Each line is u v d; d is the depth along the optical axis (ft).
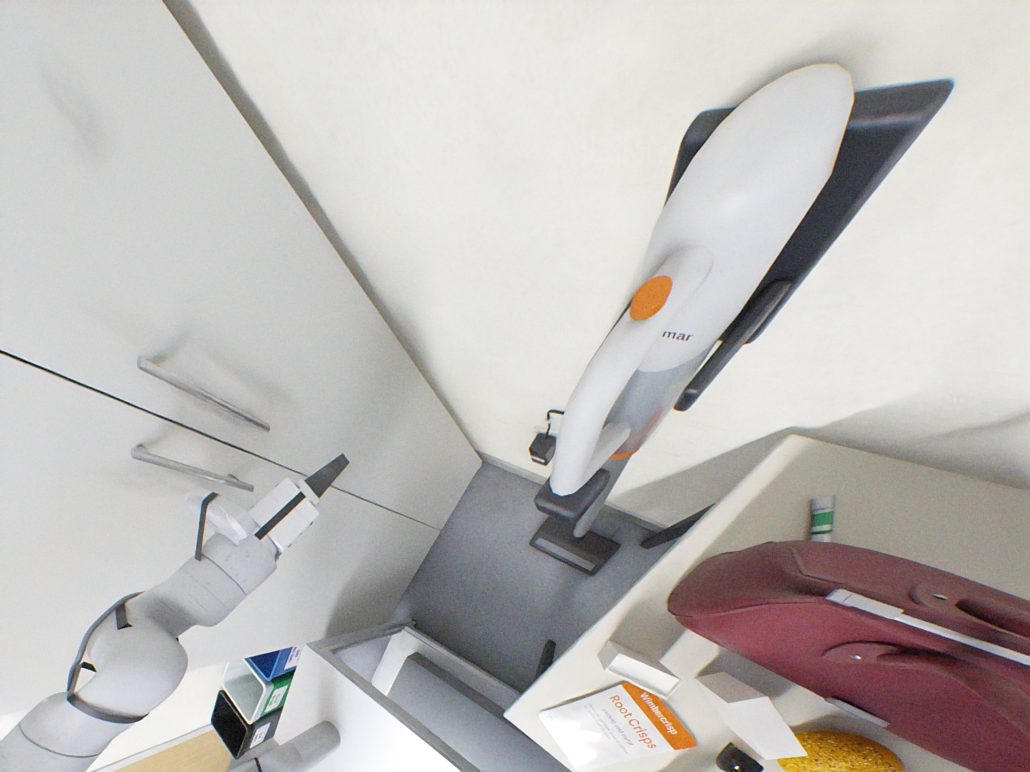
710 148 0.468
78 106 0.745
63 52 0.697
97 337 0.989
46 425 1.029
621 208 0.729
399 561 3.683
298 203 1.124
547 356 1.366
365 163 0.948
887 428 0.899
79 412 1.064
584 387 0.612
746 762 1.139
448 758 2.041
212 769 7.265
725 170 0.459
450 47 0.623
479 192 0.858
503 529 3.718
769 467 1.068
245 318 1.223
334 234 1.323
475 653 4.135
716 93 0.516
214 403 1.214
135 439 1.217
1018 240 0.502
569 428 0.679
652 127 0.586
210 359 1.226
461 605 4.164
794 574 0.746
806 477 1.025
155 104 0.813
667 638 1.284
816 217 0.555
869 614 0.617
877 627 0.617
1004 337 0.611
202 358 1.207
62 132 0.751
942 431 0.831
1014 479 0.853
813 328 0.759
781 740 0.933
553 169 0.725
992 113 0.421
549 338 1.254
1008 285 0.549
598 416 0.632
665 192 0.663
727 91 0.509
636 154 0.631
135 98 0.789
